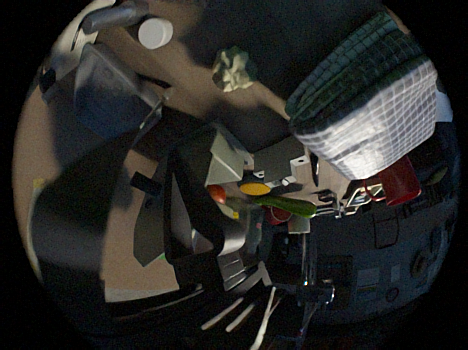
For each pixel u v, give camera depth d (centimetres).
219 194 34.6
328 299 28.9
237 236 5.8
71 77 6.6
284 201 36.3
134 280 18.7
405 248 55.2
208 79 12.0
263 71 10.7
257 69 9.9
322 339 45.2
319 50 7.4
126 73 8.9
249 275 6.3
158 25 5.4
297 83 11.1
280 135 18.4
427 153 43.8
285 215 40.7
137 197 25.5
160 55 9.1
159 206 16.6
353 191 29.1
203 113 16.4
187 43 8.3
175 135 20.9
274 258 103.2
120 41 6.2
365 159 10.0
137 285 18.8
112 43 5.9
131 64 9.2
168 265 27.7
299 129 9.6
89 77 8.2
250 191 33.3
